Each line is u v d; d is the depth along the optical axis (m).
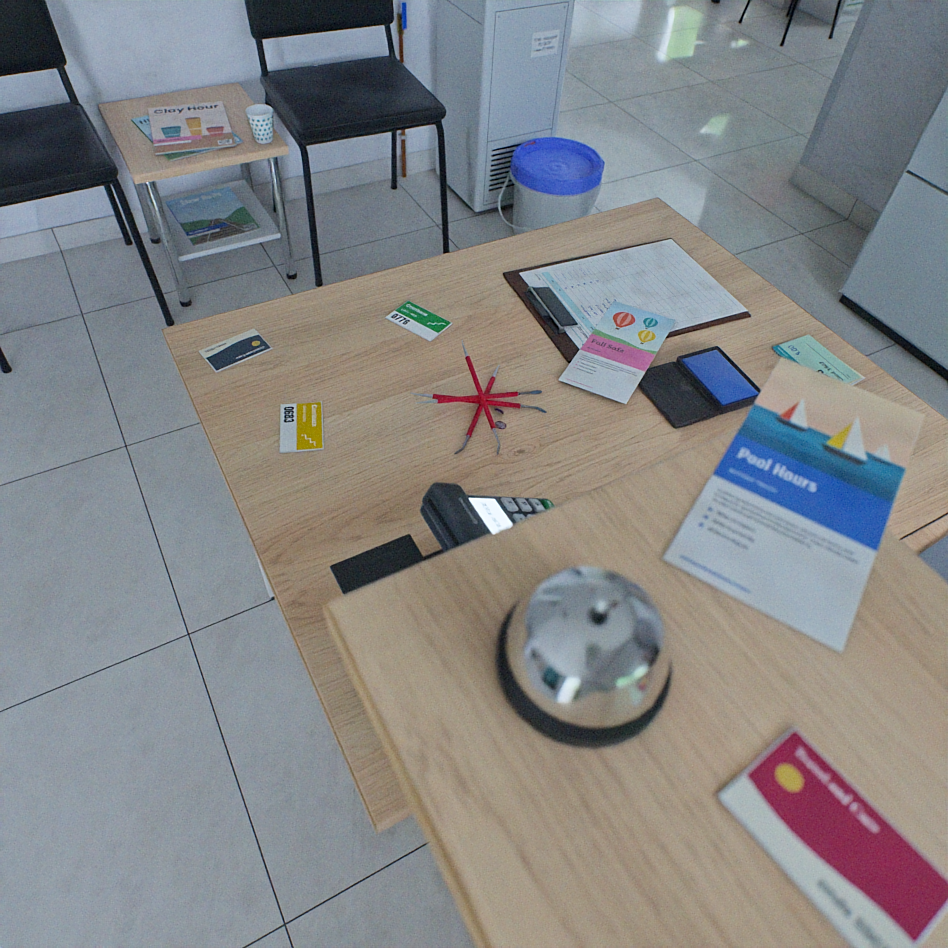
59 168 1.797
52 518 1.719
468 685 0.352
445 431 0.942
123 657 1.505
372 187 2.762
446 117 2.593
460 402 0.978
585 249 1.229
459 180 2.670
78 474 1.808
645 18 4.082
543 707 0.329
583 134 3.128
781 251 2.610
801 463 0.456
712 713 0.349
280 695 1.469
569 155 2.497
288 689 1.478
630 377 1.012
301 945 1.198
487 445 0.930
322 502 0.859
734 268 1.213
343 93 2.151
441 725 0.339
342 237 2.536
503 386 1.002
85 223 2.385
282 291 2.323
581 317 1.101
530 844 0.308
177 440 1.895
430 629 0.370
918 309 2.145
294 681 1.489
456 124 2.547
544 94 2.443
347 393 0.979
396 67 2.289
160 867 1.261
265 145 2.027
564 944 0.285
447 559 0.398
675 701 0.352
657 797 0.323
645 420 0.972
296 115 2.042
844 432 0.475
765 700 0.354
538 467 0.910
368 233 2.559
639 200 2.793
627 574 0.397
